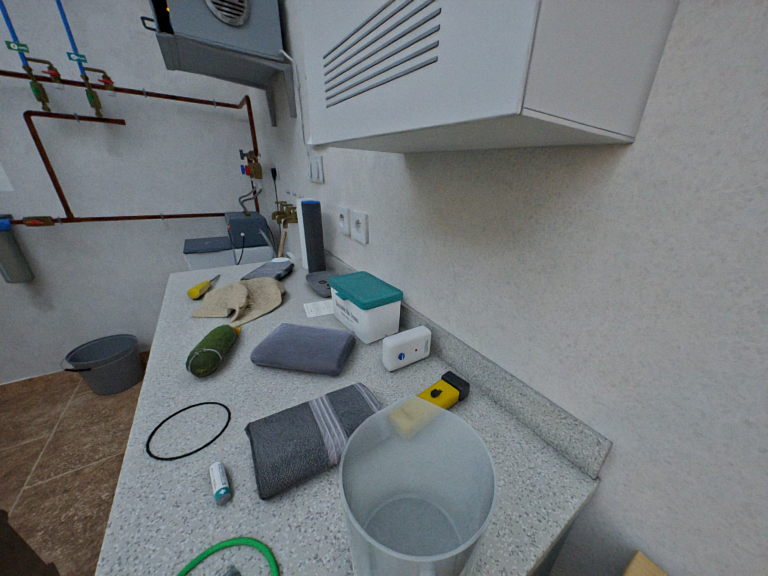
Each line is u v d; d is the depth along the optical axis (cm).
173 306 72.5
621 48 20.1
